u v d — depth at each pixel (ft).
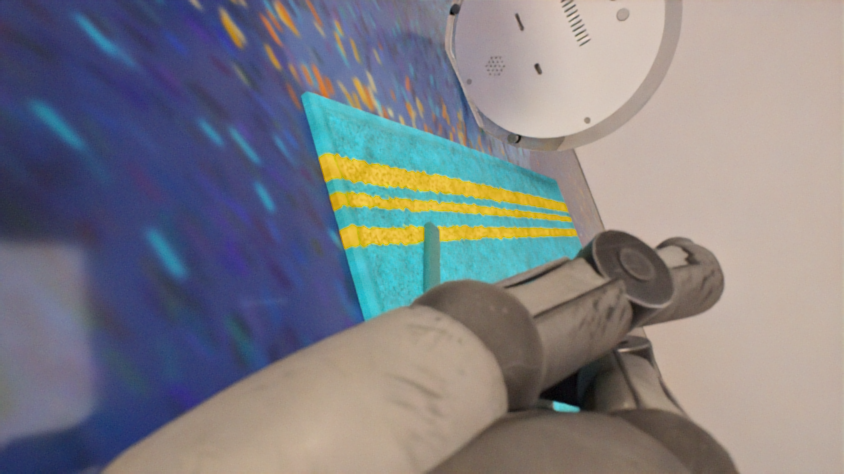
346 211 0.615
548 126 1.170
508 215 1.160
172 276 0.400
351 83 0.777
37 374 0.302
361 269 0.597
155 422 0.348
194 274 0.418
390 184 0.735
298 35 0.697
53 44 0.388
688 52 2.241
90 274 0.348
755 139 2.073
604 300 0.231
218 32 0.557
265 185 0.529
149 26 0.476
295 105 0.629
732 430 2.048
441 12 1.368
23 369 0.297
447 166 0.952
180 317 0.393
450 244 0.834
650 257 0.269
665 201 2.252
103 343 0.339
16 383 0.291
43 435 0.293
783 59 2.037
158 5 0.496
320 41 0.743
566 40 1.114
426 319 0.178
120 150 0.403
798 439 1.924
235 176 0.498
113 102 0.413
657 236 2.261
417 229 0.755
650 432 0.169
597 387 0.237
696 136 2.199
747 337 2.041
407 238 0.719
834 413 1.869
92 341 0.334
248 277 0.465
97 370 0.330
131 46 0.450
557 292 0.234
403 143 0.825
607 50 1.078
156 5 0.494
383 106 0.842
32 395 0.296
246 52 0.586
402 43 1.028
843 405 1.856
